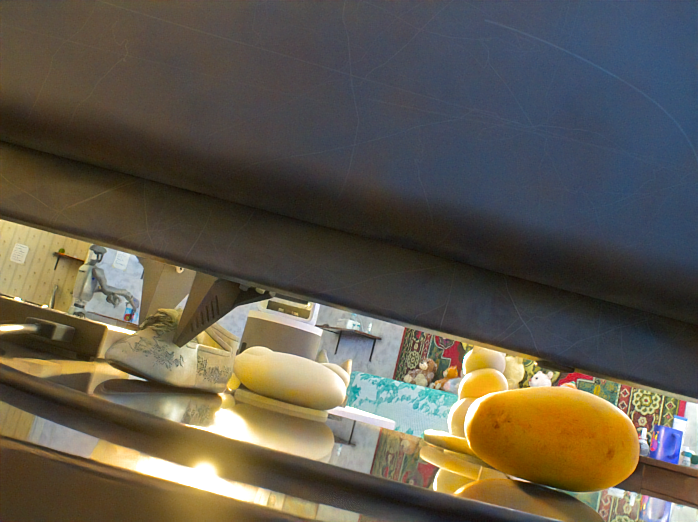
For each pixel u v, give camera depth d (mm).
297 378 460
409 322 282
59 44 246
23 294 6783
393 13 255
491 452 347
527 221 244
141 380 368
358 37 253
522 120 250
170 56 247
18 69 244
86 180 283
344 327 4640
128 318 5295
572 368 286
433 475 278
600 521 269
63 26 247
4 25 246
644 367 281
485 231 244
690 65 258
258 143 243
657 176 249
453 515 186
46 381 201
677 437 1771
